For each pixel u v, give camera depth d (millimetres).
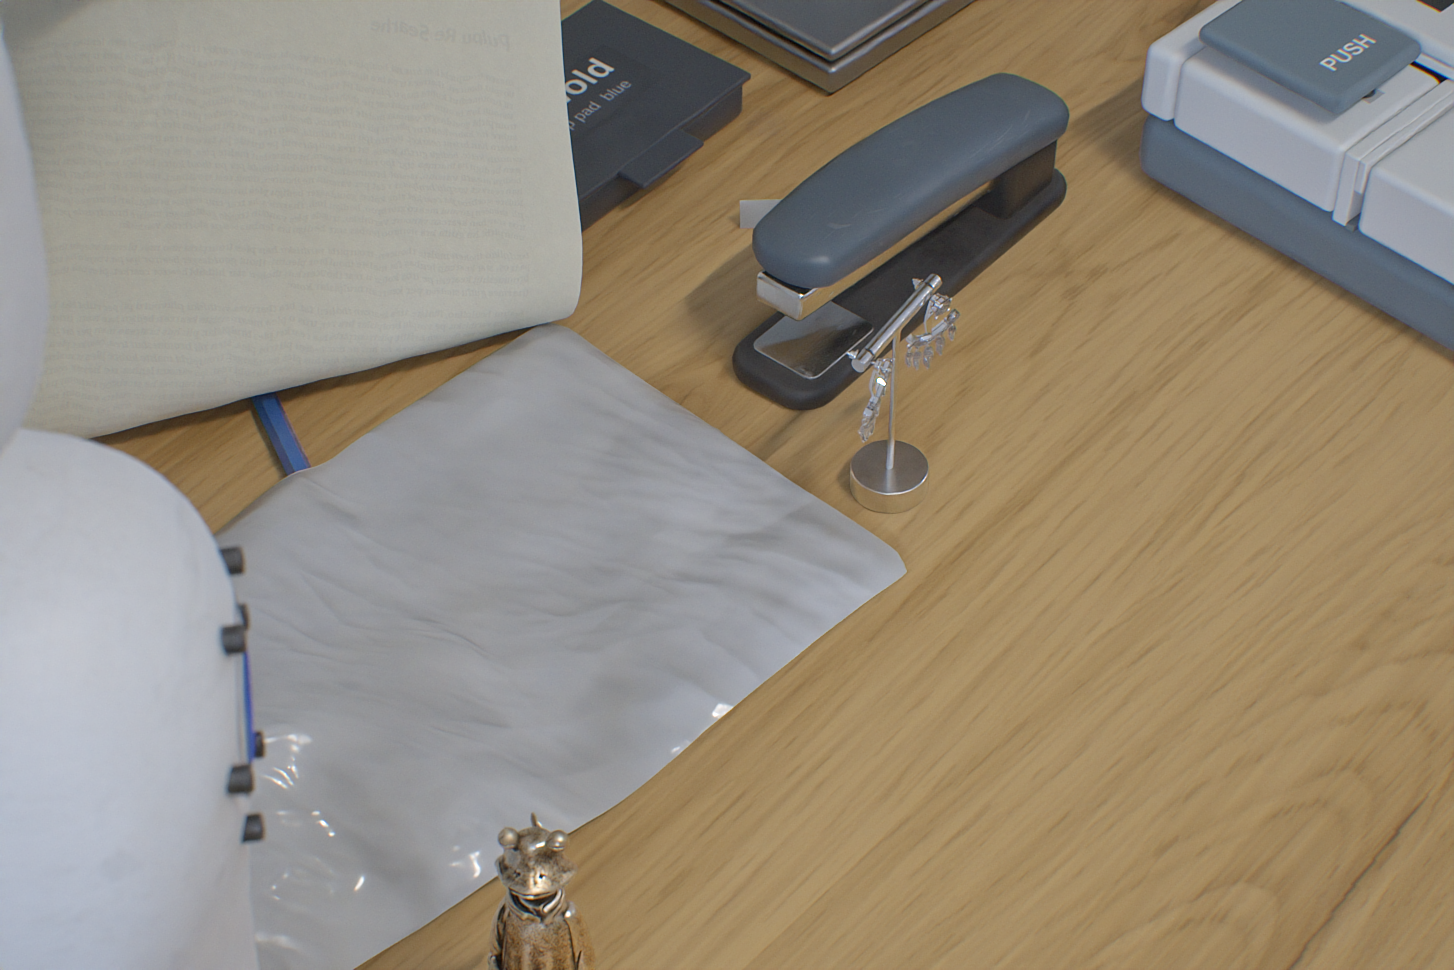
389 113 871
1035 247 920
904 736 769
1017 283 907
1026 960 715
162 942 406
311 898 712
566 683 778
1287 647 792
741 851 741
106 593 393
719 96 952
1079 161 953
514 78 892
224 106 854
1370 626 798
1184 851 740
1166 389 870
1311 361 879
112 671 390
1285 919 724
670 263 915
